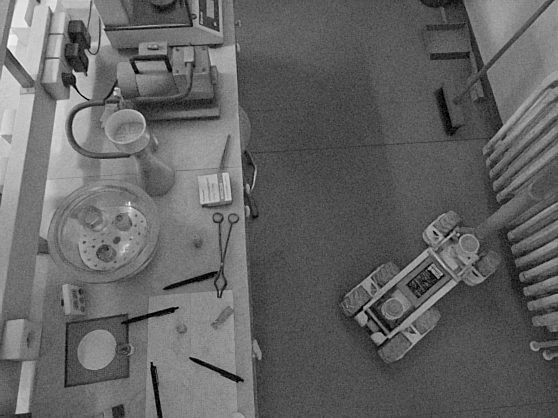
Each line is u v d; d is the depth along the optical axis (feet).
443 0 8.276
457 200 6.896
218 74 4.383
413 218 6.763
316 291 6.301
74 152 4.074
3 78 4.371
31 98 3.628
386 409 5.734
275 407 5.713
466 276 6.126
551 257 5.581
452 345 6.059
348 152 7.179
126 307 3.550
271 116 7.409
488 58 7.517
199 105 4.224
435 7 8.431
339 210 6.786
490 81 7.505
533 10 6.242
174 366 3.386
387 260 6.499
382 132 7.339
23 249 3.303
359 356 5.977
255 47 7.962
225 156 4.094
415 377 5.891
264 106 7.482
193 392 3.319
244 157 7.100
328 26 8.190
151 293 3.597
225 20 4.723
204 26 4.374
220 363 3.402
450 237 6.265
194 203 3.908
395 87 7.695
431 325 5.752
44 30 3.905
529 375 5.933
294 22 8.208
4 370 2.965
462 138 7.330
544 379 5.918
